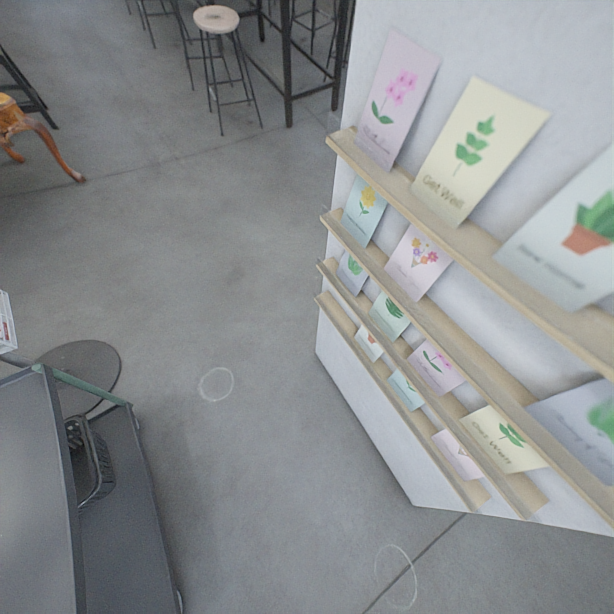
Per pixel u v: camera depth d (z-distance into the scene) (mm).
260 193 2506
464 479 826
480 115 415
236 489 1428
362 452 1502
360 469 1468
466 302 571
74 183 2500
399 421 1107
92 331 1839
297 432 1542
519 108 384
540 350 497
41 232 2231
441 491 1070
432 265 581
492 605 1285
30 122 2147
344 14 2600
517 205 427
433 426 893
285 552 1328
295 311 1911
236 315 1894
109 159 2668
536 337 492
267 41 3818
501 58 385
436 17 429
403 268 640
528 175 404
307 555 1324
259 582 1290
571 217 373
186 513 1393
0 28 3579
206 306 1928
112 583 1180
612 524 474
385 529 1367
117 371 1696
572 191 367
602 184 349
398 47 482
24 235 2213
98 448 1283
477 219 481
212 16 2491
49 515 855
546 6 345
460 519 1395
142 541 1226
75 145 2738
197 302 1944
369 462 1482
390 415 1157
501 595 1298
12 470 907
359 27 535
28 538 837
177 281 2030
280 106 3167
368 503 1407
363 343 996
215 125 2980
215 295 1973
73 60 3402
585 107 345
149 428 1562
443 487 1042
